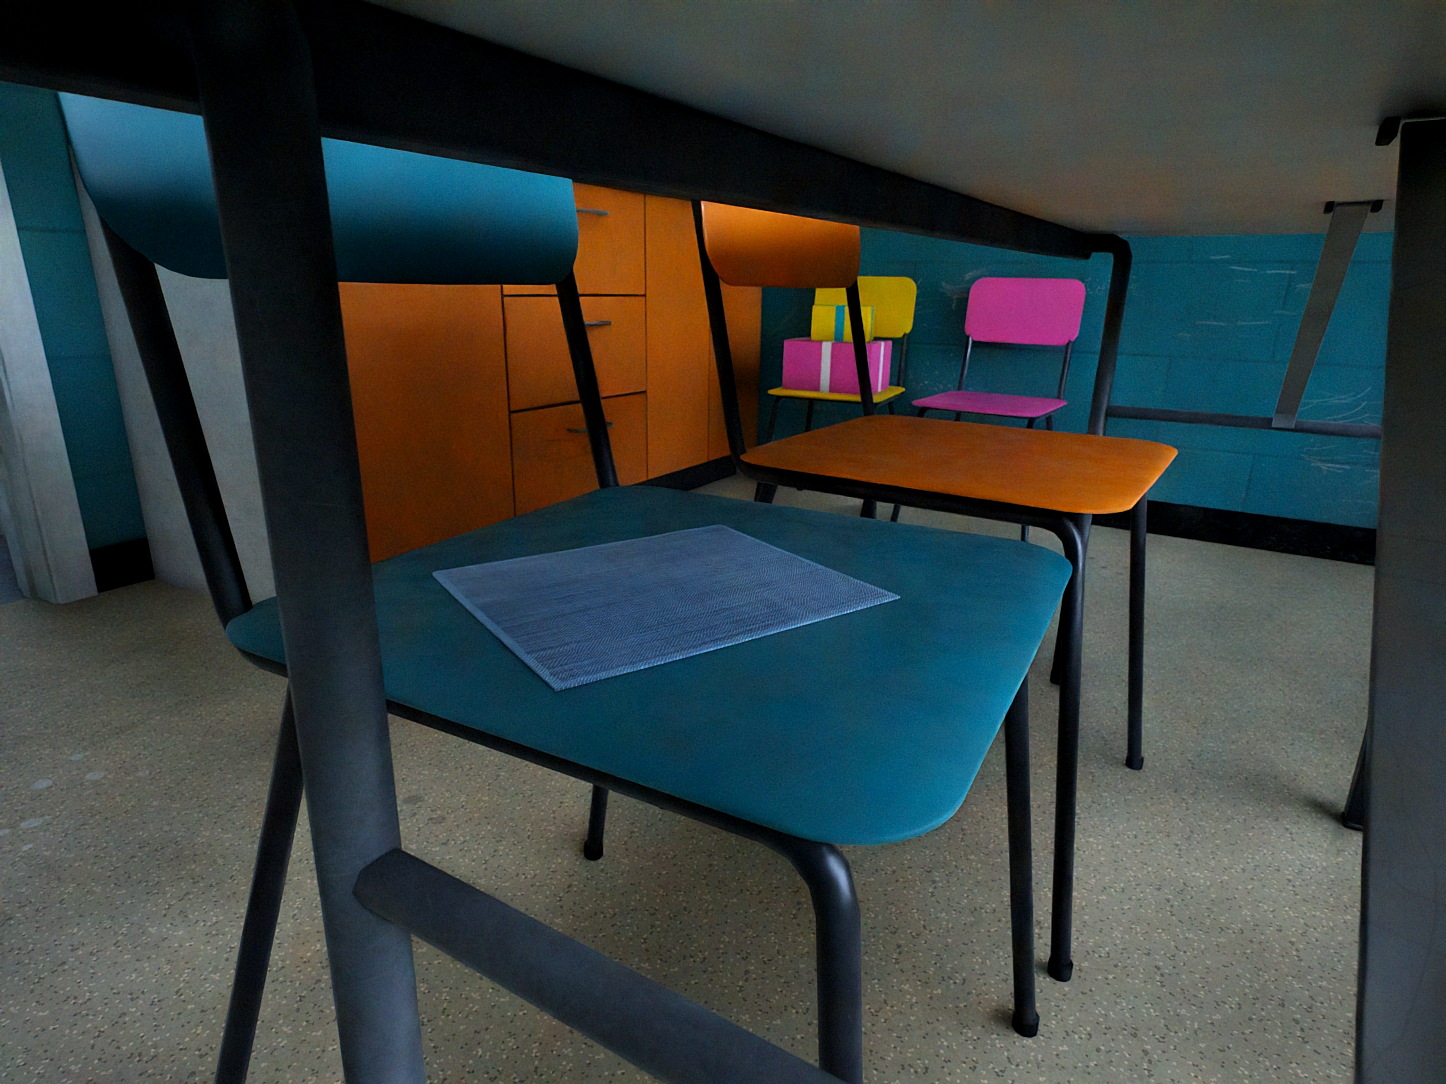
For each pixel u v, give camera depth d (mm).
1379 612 224
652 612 464
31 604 1648
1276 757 1194
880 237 2449
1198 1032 752
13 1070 699
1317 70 306
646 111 356
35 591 1681
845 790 307
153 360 435
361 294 1485
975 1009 768
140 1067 702
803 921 868
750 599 485
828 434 1024
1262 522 2127
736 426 912
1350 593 1847
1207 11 242
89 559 1676
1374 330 1927
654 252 2170
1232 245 2023
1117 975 810
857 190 545
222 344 1454
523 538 594
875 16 250
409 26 257
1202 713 1312
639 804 1055
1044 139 453
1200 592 1834
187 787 1076
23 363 1536
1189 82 325
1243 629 1639
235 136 191
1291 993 796
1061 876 788
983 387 2401
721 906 886
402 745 1177
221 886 905
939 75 318
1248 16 246
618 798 1066
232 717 1244
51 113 1524
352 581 229
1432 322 296
